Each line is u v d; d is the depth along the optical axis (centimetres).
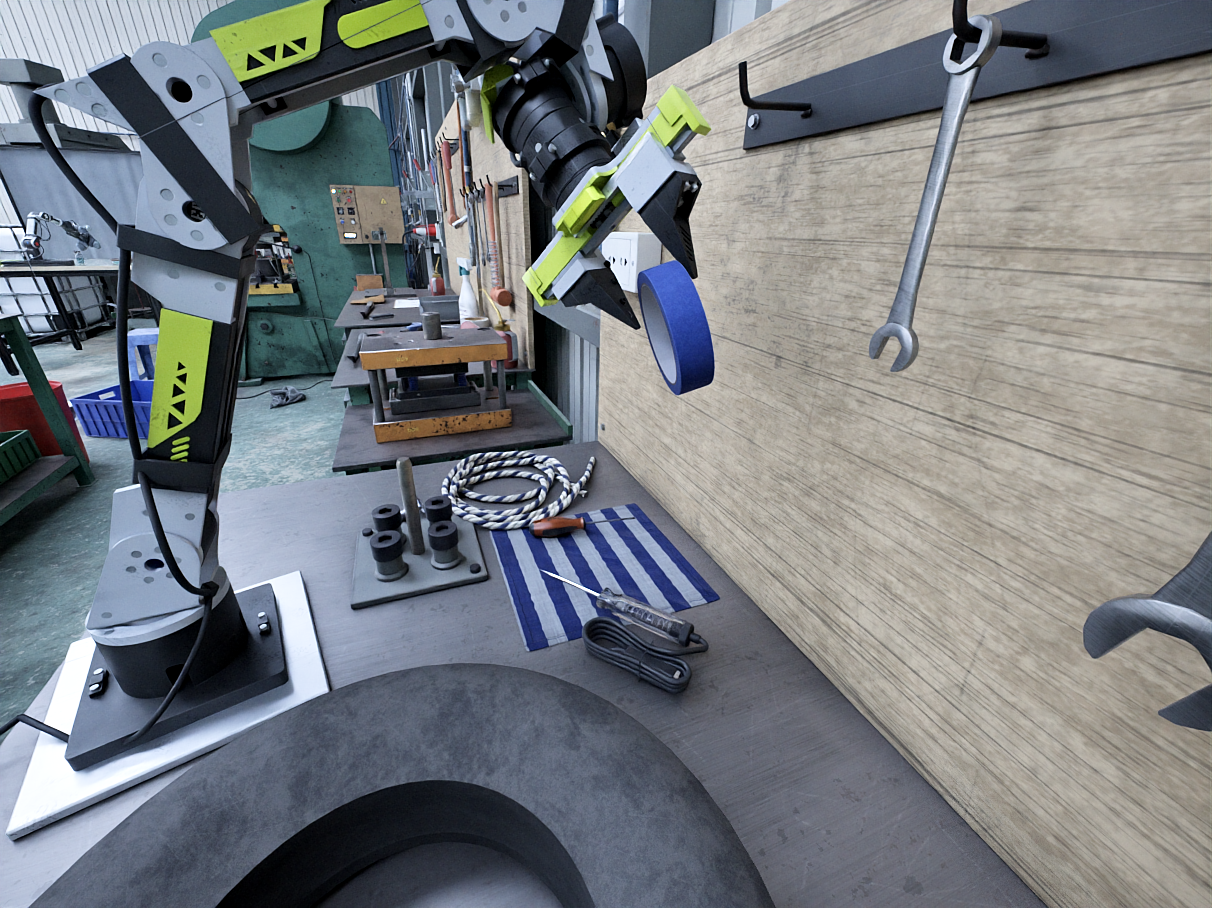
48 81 590.1
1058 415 26.2
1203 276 20.8
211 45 27.8
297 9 28.3
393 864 31.9
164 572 37.5
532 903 30.1
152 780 36.5
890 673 38.6
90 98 26.8
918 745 37.1
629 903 23.6
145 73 27.0
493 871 31.6
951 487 32.1
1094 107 23.2
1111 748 26.0
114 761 36.8
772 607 51.4
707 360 33.6
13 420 238.1
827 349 40.0
